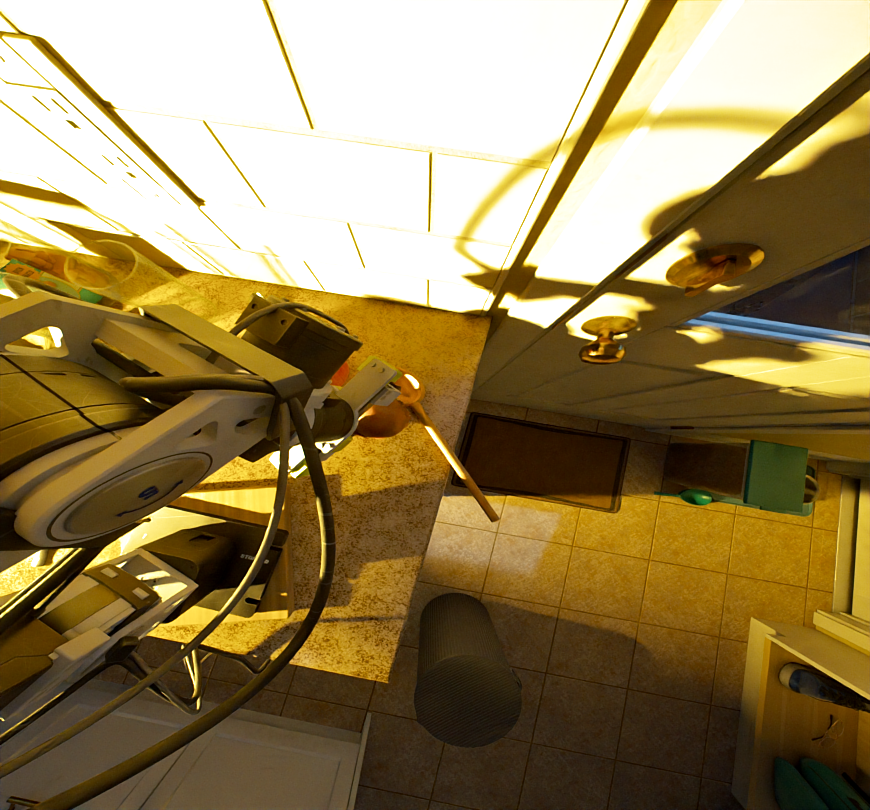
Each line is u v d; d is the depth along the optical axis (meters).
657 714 1.112
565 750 1.095
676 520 1.223
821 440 0.894
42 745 0.081
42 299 0.090
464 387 0.389
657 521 1.223
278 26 0.132
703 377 0.539
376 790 1.077
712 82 0.121
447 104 0.151
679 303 0.307
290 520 0.359
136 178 0.239
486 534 1.218
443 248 0.269
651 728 1.104
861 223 0.186
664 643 1.150
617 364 0.534
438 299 0.374
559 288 0.292
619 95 0.140
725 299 0.287
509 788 1.076
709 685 1.126
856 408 0.567
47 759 0.832
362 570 0.353
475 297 0.352
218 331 0.115
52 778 0.796
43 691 0.168
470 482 0.358
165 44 0.146
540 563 1.199
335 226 0.264
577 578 1.189
